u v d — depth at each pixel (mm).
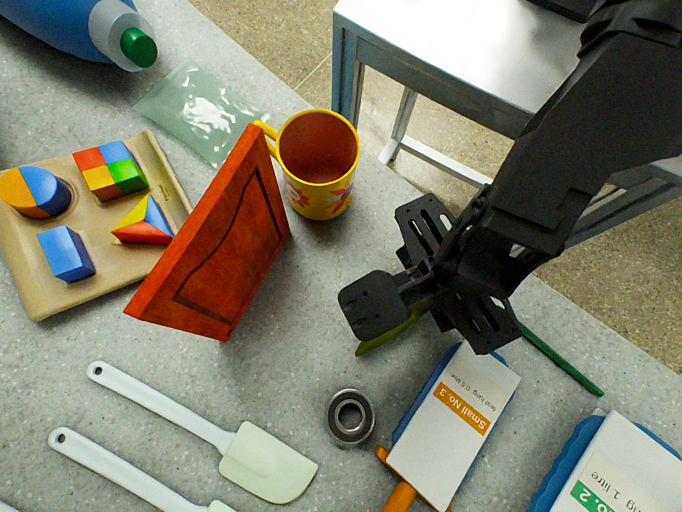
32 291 417
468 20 512
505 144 1557
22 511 385
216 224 270
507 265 275
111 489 390
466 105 520
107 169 441
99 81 511
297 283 451
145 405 403
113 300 438
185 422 399
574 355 441
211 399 413
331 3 1706
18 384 413
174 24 539
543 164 214
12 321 429
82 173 436
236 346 428
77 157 442
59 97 502
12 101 497
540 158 214
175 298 272
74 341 425
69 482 391
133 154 475
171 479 393
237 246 326
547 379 433
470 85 490
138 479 385
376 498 395
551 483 389
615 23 201
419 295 301
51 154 481
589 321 452
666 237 1470
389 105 1589
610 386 434
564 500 379
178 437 403
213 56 530
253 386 418
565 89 231
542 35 509
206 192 257
